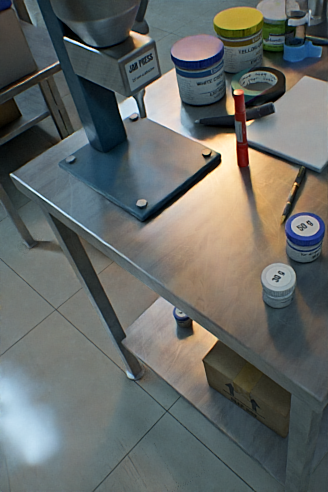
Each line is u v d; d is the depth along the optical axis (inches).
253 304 25.11
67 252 40.59
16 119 86.84
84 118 32.60
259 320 24.44
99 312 47.90
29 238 75.55
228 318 24.71
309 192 30.16
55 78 111.39
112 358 61.77
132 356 56.39
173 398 57.41
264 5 40.93
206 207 30.21
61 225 38.10
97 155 34.11
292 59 40.67
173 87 39.99
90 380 60.05
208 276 26.62
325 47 41.76
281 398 40.89
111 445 54.50
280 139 33.20
